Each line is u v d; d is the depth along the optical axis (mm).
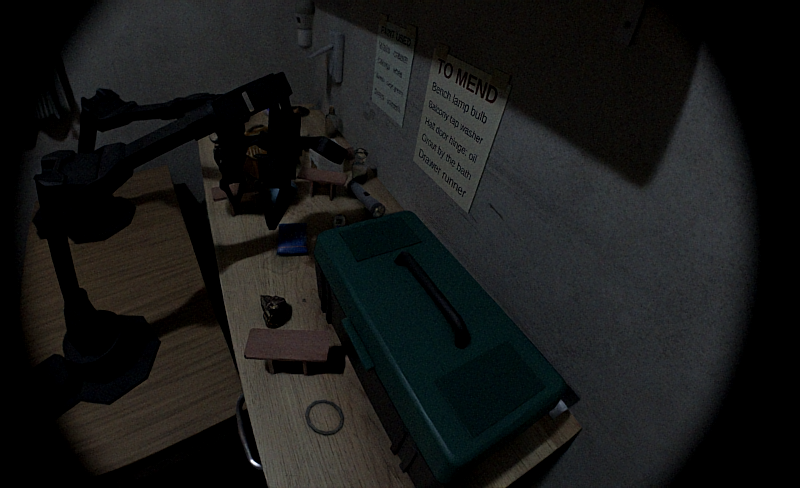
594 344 451
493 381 368
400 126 790
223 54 1077
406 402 356
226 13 1000
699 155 289
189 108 625
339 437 449
